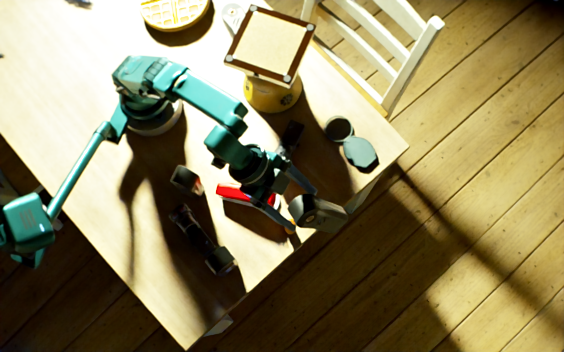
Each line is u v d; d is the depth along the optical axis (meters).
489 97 2.177
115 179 1.386
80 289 2.125
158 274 1.382
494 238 2.156
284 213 1.391
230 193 1.348
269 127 1.396
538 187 2.164
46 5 1.395
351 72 1.724
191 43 1.398
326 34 2.166
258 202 1.025
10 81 1.388
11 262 2.122
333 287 2.140
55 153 1.385
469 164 2.161
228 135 0.899
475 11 2.179
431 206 2.154
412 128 2.160
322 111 1.399
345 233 2.146
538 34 2.182
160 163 1.389
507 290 2.151
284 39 1.152
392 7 1.329
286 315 2.135
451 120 2.165
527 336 2.148
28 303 2.120
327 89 1.400
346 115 1.399
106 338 2.122
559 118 2.173
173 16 1.362
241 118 0.907
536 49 2.180
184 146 1.391
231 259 1.256
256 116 1.396
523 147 2.166
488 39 2.185
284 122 1.396
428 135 2.161
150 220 1.385
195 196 1.351
